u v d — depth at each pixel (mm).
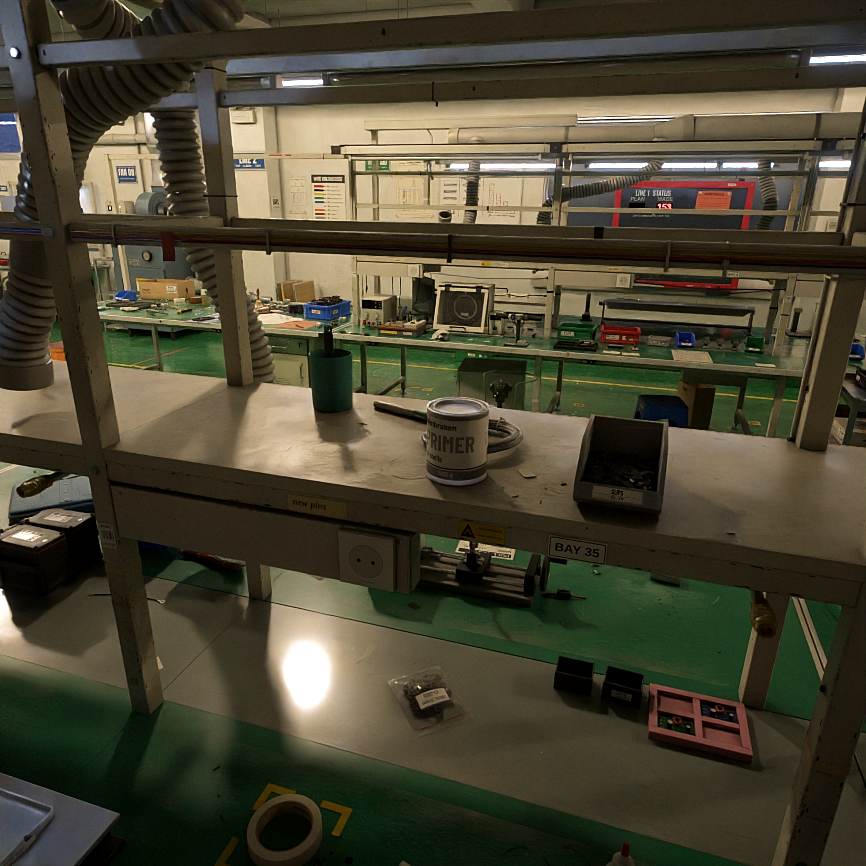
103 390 960
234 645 1330
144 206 7510
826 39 1035
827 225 5718
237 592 1507
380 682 1234
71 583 1535
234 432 1046
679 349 4070
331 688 1218
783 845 848
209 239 808
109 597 1484
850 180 907
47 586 1478
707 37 1082
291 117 7161
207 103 1128
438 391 5964
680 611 1460
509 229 1051
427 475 887
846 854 923
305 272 7726
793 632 1395
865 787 1037
